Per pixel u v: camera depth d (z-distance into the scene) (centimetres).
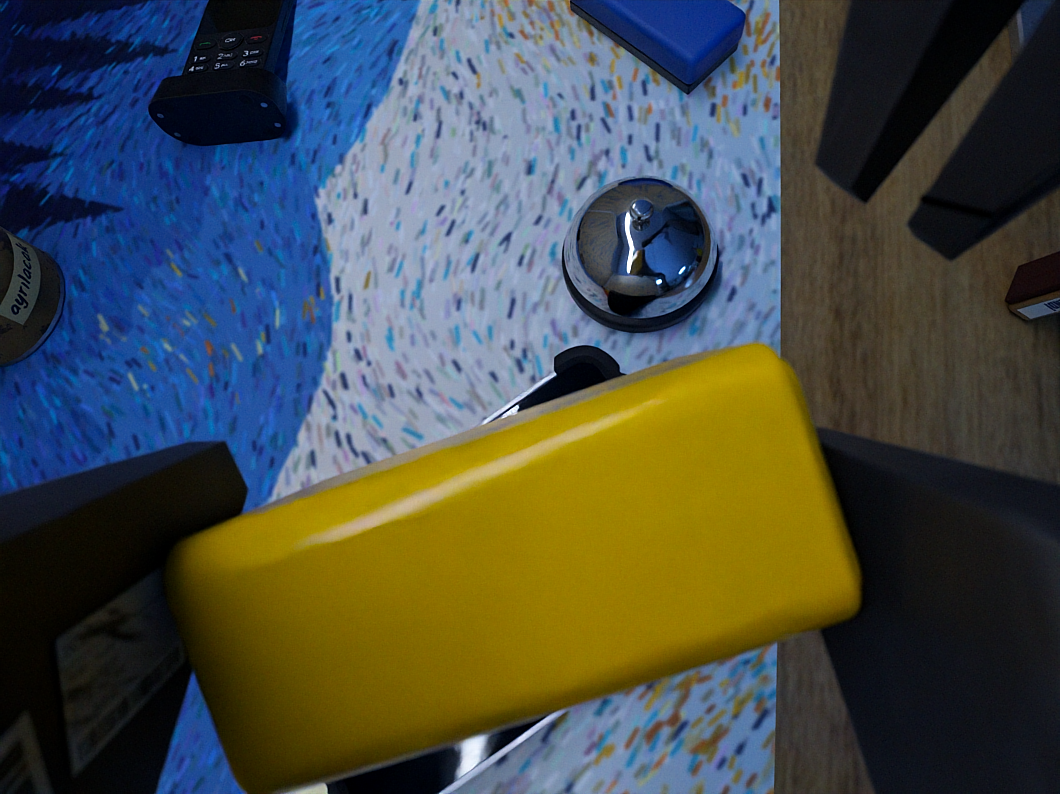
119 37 48.5
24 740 5.2
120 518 6.7
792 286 37.3
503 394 37.9
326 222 42.2
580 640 7.1
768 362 6.9
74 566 6.0
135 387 41.1
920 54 6.2
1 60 49.6
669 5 39.2
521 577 7.1
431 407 38.3
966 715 5.7
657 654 7.0
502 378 38.1
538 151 41.4
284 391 39.7
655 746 32.5
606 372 33.7
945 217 6.8
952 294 36.0
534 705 7.2
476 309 39.4
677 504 6.9
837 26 41.0
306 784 7.5
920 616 6.4
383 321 40.0
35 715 5.4
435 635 7.1
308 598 7.2
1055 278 32.0
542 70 42.8
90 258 43.9
